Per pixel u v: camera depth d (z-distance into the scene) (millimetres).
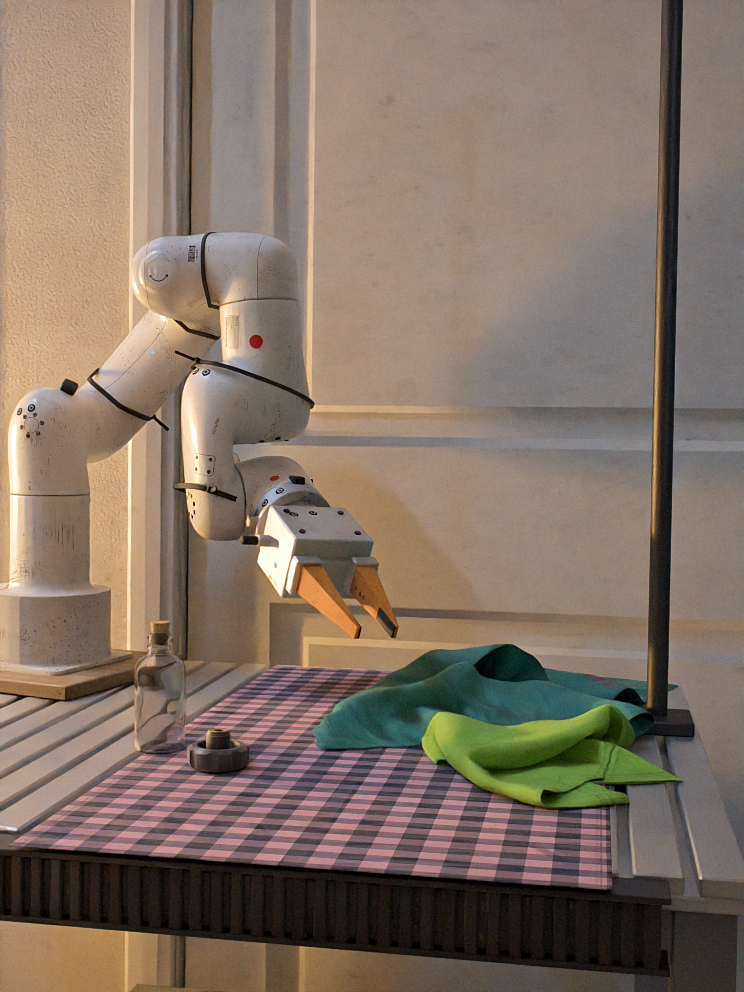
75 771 933
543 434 1414
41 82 1496
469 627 1437
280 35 1453
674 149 1077
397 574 1443
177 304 1238
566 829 805
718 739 1380
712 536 1372
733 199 1359
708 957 732
